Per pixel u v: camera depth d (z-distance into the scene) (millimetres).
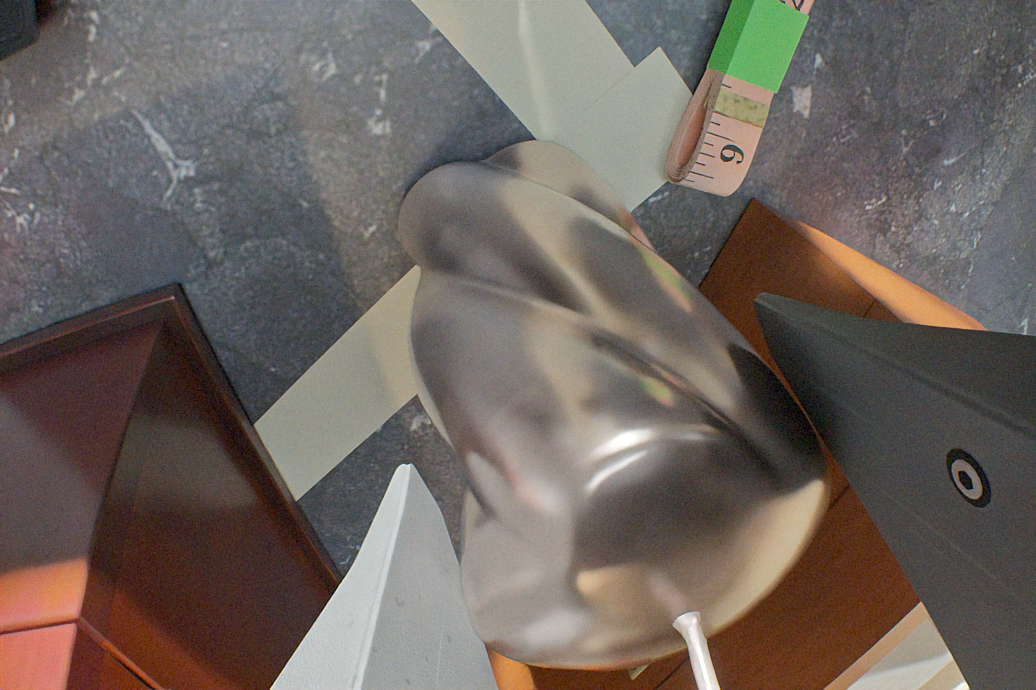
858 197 231
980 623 72
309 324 206
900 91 208
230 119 164
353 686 65
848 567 153
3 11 93
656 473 86
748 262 214
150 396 159
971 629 75
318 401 223
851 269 188
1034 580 57
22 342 174
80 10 135
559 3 168
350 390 224
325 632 77
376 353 218
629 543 88
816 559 163
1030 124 231
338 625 77
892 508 89
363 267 200
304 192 181
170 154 164
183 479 165
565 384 96
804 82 198
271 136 170
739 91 178
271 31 154
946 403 64
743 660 175
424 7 160
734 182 194
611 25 175
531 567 93
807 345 96
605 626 95
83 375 163
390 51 165
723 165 189
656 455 86
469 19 165
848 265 193
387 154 181
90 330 175
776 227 205
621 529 87
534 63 176
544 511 89
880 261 253
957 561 74
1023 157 241
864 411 86
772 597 172
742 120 182
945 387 65
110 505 124
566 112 187
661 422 87
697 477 87
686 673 193
